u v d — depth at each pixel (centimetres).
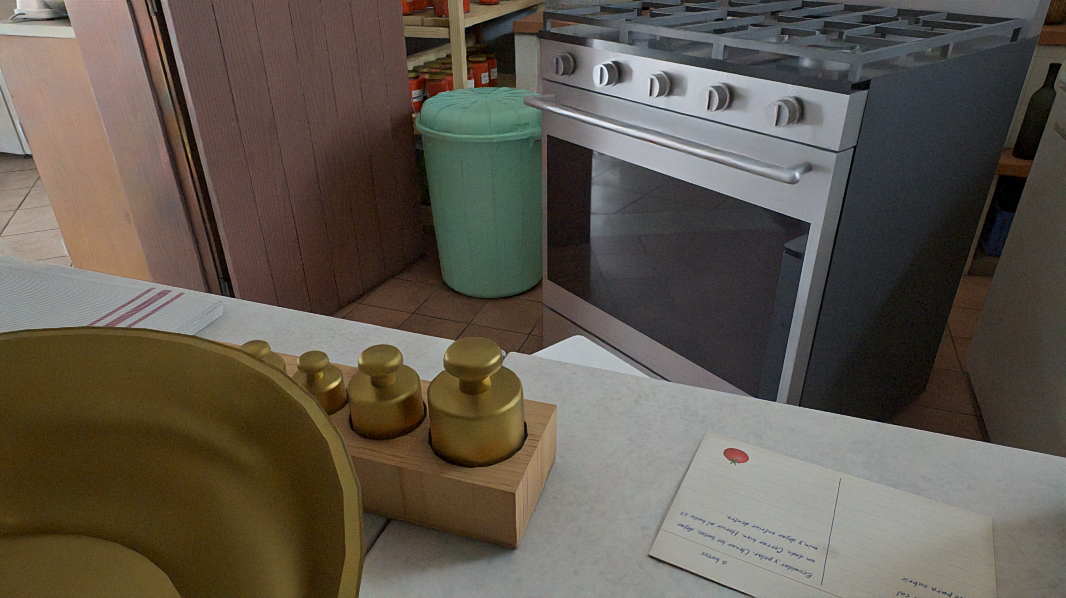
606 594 32.3
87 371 19.6
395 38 221.5
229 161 178.8
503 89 229.3
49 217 305.6
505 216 217.7
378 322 222.1
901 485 38.1
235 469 17.9
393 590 32.6
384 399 35.4
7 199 326.4
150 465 18.6
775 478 38.6
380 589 32.7
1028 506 36.6
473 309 228.7
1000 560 33.6
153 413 19.4
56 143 206.0
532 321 221.4
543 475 37.7
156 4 157.3
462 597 32.2
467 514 34.3
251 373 17.9
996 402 162.1
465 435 33.4
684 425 42.8
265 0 177.1
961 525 35.5
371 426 35.9
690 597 32.0
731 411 44.0
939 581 32.6
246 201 186.3
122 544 17.7
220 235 184.0
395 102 228.5
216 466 18.2
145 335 19.4
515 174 211.8
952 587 32.2
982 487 37.9
